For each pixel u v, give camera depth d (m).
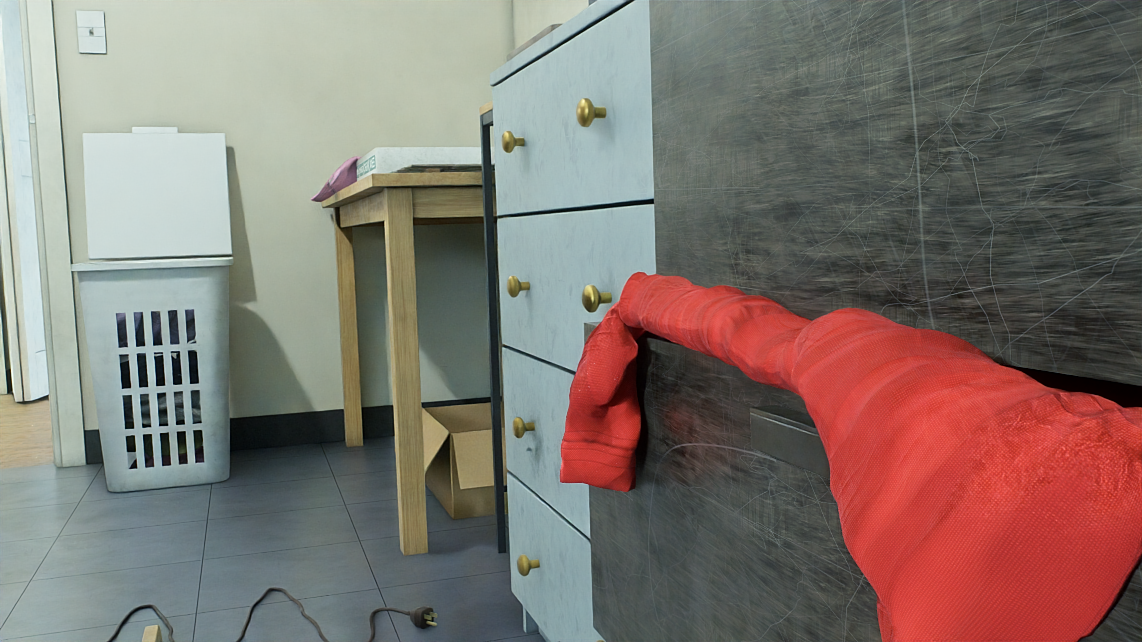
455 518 2.223
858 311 0.428
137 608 1.729
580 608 1.238
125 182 2.833
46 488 2.637
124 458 2.556
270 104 2.997
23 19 2.782
